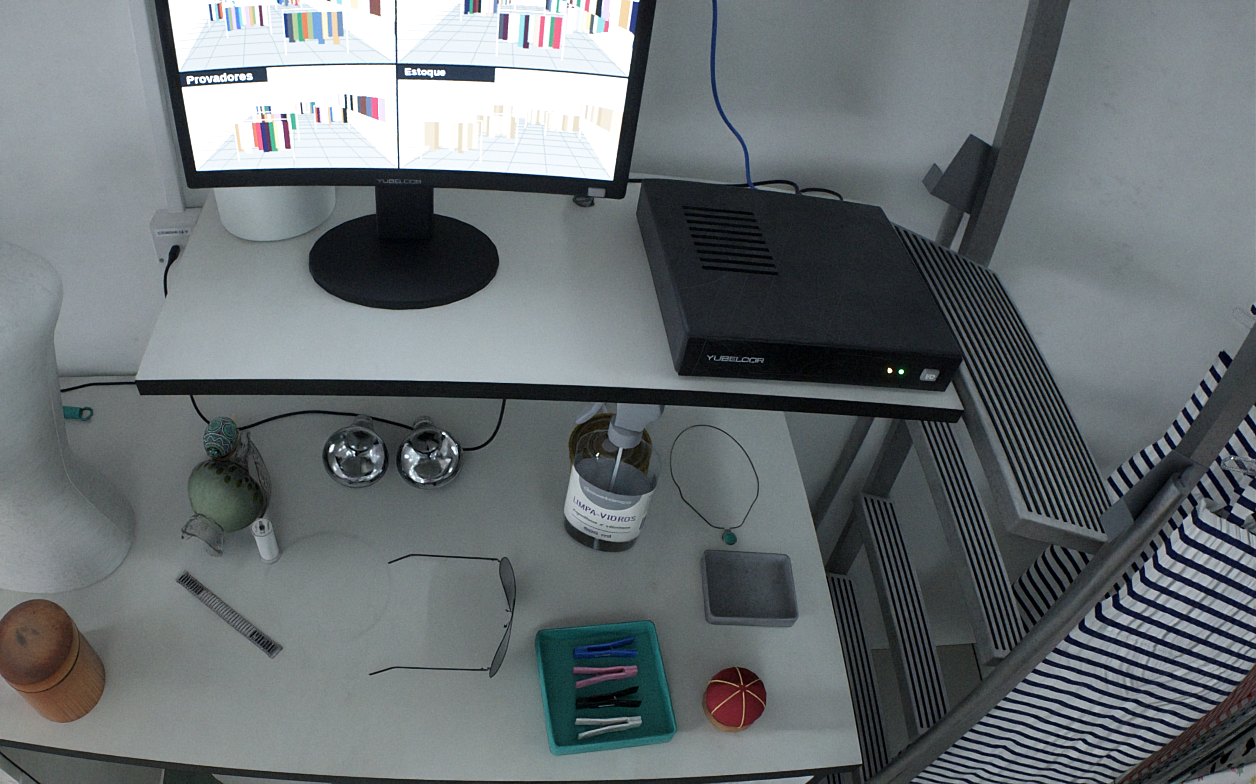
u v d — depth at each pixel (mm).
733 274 670
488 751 835
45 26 693
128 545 952
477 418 1095
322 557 963
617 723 849
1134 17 605
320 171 648
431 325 688
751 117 809
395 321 690
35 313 639
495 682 881
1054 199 840
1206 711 876
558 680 881
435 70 572
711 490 1040
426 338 679
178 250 906
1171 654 825
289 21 536
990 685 766
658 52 755
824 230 722
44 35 702
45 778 1029
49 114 784
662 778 821
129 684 856
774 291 660
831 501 1280
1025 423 667
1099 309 977
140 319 1046
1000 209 787
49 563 875
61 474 829
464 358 666
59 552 871
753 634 922
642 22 530
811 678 889
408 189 692
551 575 961
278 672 876
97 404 1092
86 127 804
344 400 1106
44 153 825
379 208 709
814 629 927
